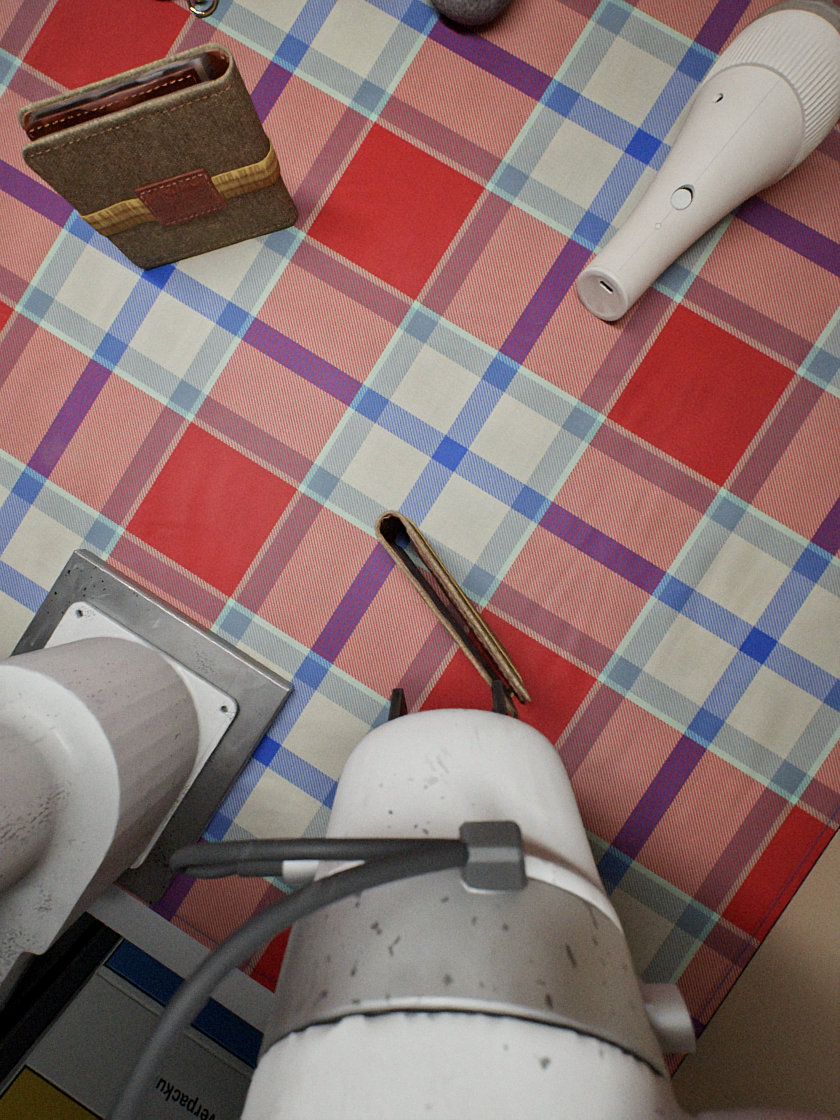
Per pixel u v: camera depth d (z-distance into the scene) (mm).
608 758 275
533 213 276
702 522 272
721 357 272
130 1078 50
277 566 284
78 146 203
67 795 196
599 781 275
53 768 193
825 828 269
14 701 201
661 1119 59
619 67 274
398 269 280
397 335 280
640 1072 65
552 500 276
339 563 282
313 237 282
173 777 245
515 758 119
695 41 272
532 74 276
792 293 270
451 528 279
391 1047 61
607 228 275
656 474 273
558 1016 64
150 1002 644
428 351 279
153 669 254
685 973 273
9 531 291
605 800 275
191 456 286
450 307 279
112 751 201
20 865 178
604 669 275
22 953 204
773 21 207
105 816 200
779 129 215
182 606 286
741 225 271
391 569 280
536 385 276
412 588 280
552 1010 65
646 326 274
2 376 291
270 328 284
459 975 67
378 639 281
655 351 273
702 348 272
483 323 278
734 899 272
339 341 282
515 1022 63
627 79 274
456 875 80
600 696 275
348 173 281
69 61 289
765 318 271
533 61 276
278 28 283
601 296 257
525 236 277
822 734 269
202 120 206
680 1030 81
